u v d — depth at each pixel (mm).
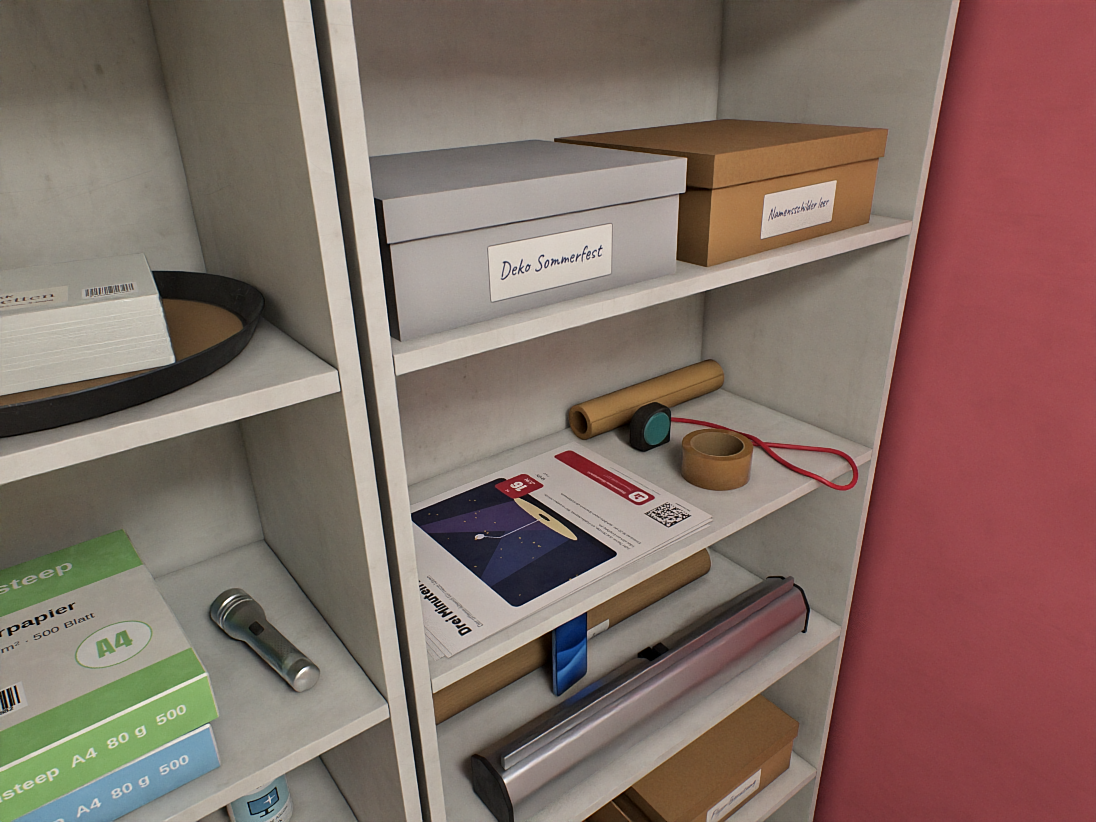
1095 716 1111
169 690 658
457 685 1192
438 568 974
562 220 744
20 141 750
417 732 827
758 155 871
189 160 814
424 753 835
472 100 1023
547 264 751
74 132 774
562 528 1048
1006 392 1084
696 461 1127
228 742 738
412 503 1119
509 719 1215
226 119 677
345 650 848
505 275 725
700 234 877
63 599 771
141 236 840
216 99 684
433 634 864
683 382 1374
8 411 505
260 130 616
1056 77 935
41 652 703
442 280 685
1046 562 1105
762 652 1304
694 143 925
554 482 1160
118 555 837
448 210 661
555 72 1085
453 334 695
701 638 1220
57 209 786
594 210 764
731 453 1192
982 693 1246
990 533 1160
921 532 1253
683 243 901
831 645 1423
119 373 610
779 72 1185
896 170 1082
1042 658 1150
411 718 831
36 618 746
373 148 963
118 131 796
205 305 774
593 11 1090
